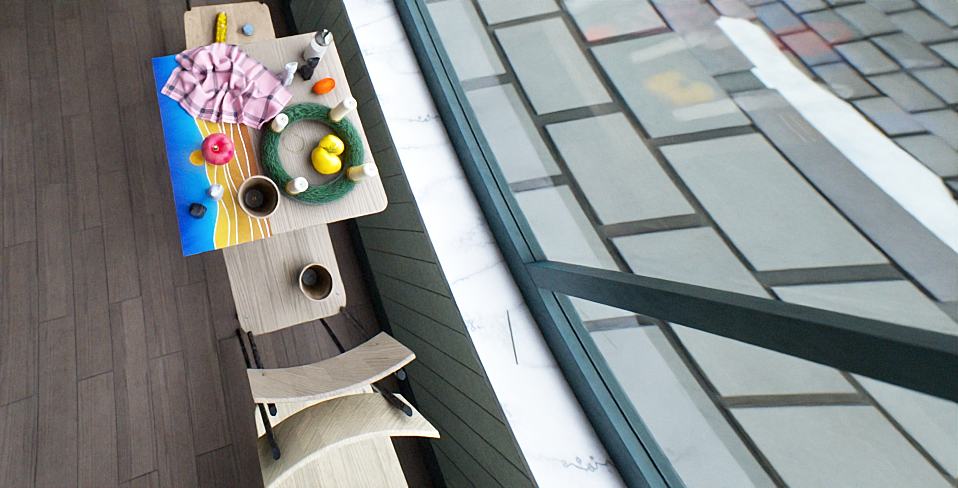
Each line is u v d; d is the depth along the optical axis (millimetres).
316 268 1164
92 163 1734
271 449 796
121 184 1709
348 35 1325
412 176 1126
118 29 1961
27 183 1695
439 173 1132
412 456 1452
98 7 1998
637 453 904
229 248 1209
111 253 1616
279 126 936
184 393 1473
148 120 1810
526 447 941
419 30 1218
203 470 1409
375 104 1226
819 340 619
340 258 1646
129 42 1940
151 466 1408
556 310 976
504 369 984
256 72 1096
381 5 1314
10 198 1673
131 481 1395
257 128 1048
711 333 710
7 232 1628
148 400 1462
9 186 1689
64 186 1697
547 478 929
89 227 1645
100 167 1730
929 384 569
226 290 1587
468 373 1052
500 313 1022
